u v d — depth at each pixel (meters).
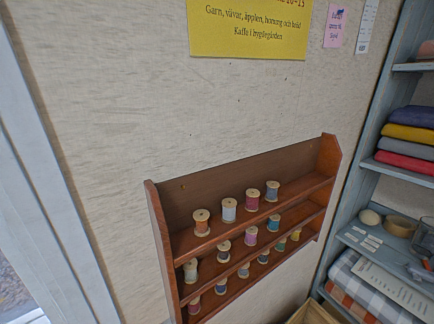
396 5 0.516
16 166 0.184
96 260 0.271
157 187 0.289
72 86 0.198
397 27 0.526
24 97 0.174
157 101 0.251
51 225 0.223
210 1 0.243
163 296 0.391
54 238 0.226
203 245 0.305
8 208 0.195
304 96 0.425
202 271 0.380
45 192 0.208
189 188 0.324
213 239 0.315
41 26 0.172
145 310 0.375
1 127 0.171
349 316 0.869
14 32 0.164
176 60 0.247
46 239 0.221
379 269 0.853
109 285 0.308
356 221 0.899
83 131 0.217
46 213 0.216
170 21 0.228
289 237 0.594
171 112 0.267
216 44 0.267
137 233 0.304
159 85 0.245
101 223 0.265
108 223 0.271
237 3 0.264
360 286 0.803
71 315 0.277
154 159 0.277
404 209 0.892
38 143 0.191
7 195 0.188
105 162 0.241
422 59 0.536
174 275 0.289
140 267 0.331
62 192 0.217
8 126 0.175
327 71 0.442
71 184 0.228
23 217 0.202
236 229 0.340
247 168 0.391
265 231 0.480
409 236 0.799
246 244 0.442
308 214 0.539
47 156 0.198
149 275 0.349
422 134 0.556
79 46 0.190
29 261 0.231
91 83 0.206
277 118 0.399
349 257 0.921
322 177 0.528
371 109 0.618
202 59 0.265
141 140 0.257
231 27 0.271
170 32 0.232
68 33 0.183
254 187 0.428
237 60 0.297
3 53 0.159
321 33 0.385
